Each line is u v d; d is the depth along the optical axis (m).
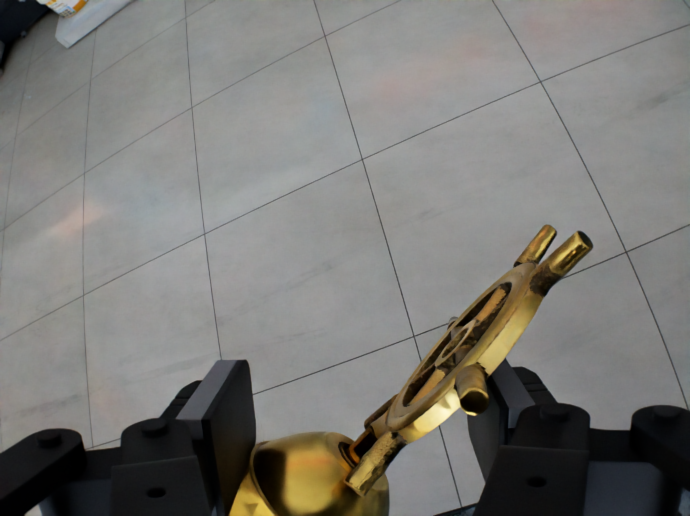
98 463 0.095
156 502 0.066
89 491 0.089
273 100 2.141
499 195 1.658
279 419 1.687
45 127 2.782
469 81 1.832
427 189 1.757
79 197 2.429
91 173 2.451
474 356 0.108
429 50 1.939
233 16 2.437
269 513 0.121
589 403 1.370
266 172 2.029
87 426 1.972
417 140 1.831
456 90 1.839
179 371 1.887
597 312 1.438
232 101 2.230
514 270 0.135
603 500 0.088
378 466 0.117
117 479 0.071
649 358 1.345
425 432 0.114
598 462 0.088
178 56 2.491
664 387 1.305
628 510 0.087
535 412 0.097
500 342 0.108
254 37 2.322
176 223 2.120
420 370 0.146
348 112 1.979
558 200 1.582
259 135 2.105
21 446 0.089
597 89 1.645
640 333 1.375
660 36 1.614
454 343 0.136
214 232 2.029
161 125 2.358
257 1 2.410
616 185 1.527
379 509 0.129
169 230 2.122
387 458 0.118
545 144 1.654
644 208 1.474
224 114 2.221
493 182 1.679
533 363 1.462
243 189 2.044
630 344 1.377
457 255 1.647
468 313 0.148
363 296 1.718
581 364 1.411
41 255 2.412
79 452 0.091
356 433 1.583
